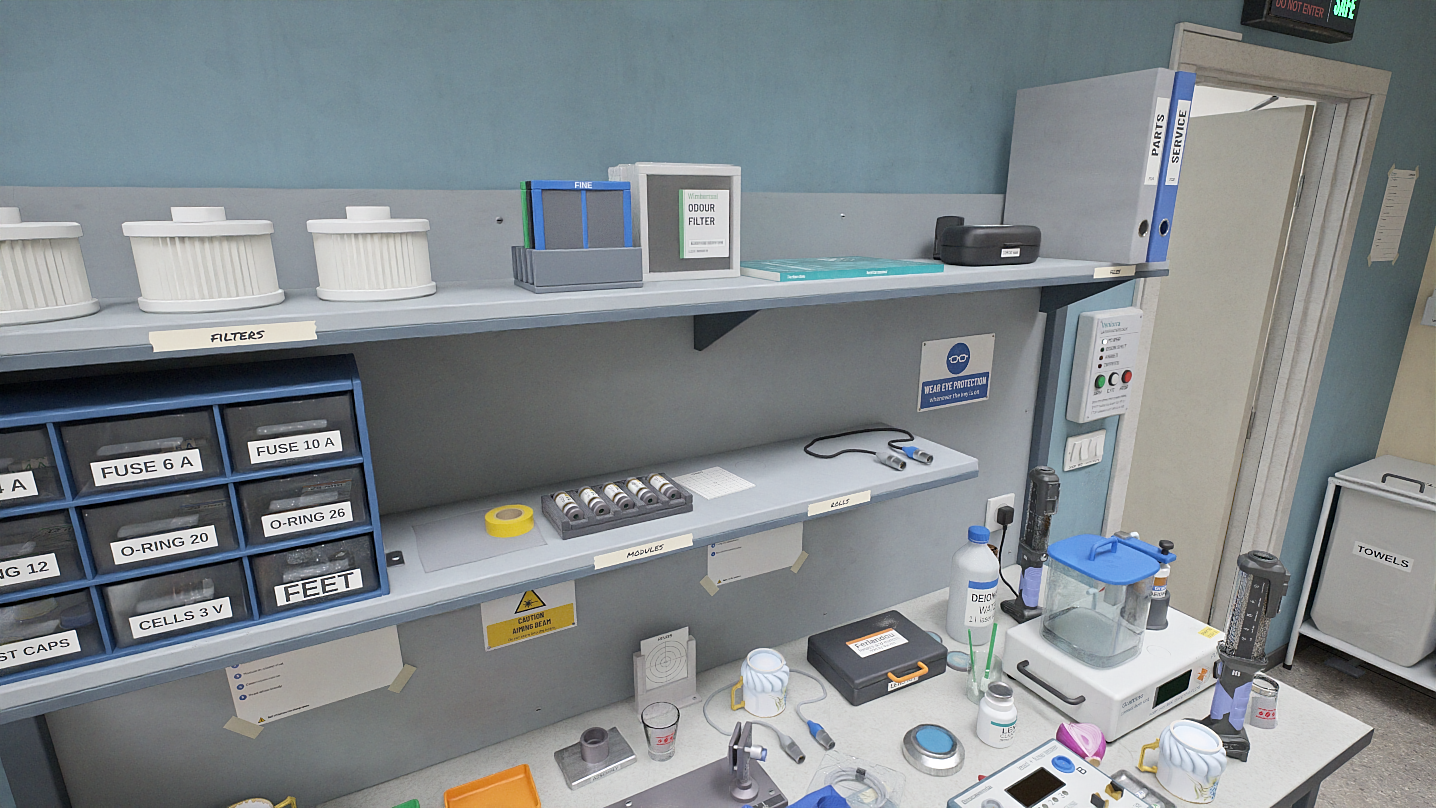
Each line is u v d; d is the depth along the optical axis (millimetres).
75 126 780
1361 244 2325
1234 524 2602
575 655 1202
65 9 755
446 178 970
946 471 1175
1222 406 2547
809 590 1431
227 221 708
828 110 1235
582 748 1110
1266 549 2520
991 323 1507
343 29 876
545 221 825
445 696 1106
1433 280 2596
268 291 730
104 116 789
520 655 1152
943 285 1074
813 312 1275
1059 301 1522
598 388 1109
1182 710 1244
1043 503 1405
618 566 911
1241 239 2431
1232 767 1118
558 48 1000
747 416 1258
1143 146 1187
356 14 878
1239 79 1821
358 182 921
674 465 1181
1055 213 1340
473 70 955
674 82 1092
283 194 855
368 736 1061
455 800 1053
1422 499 2367
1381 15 2051
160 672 689
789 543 1375
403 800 1058
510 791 1069
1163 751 1071
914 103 1321
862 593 1509
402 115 927
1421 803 2149
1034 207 1377
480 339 1005
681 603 1284
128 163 808
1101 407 1748
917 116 1331
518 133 1001
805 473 1145
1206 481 2628
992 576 1389
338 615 759
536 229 821
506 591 844
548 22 986
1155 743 1089
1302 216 2304
